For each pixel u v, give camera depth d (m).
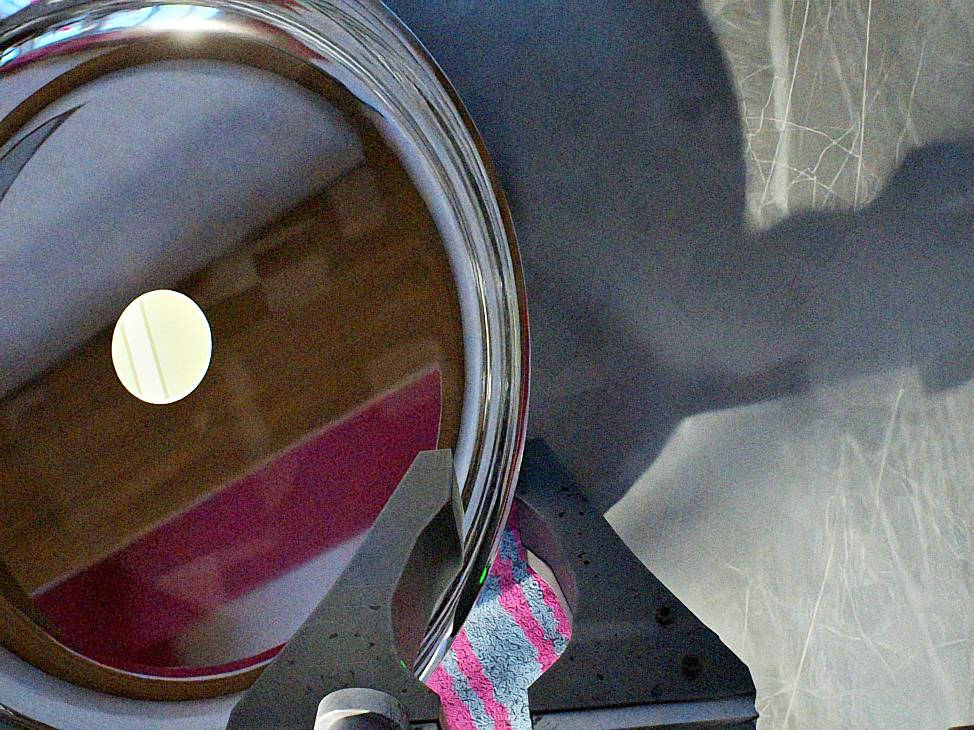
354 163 0.241
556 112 0.234
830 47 0.217
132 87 0.261
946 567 0.204
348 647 0.149
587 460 0.226
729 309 0.220
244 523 0.243
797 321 0.216
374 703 0.125
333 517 0.237
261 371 0.244
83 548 0.256
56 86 0.266
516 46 0.238
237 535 0.243
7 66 0.260
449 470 0.191
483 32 0.240
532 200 0.234
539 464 0.188
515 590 0.223
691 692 0.130
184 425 0.249
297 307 0.243
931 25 0.212
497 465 0.205
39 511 0.260
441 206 0.231
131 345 0.255
